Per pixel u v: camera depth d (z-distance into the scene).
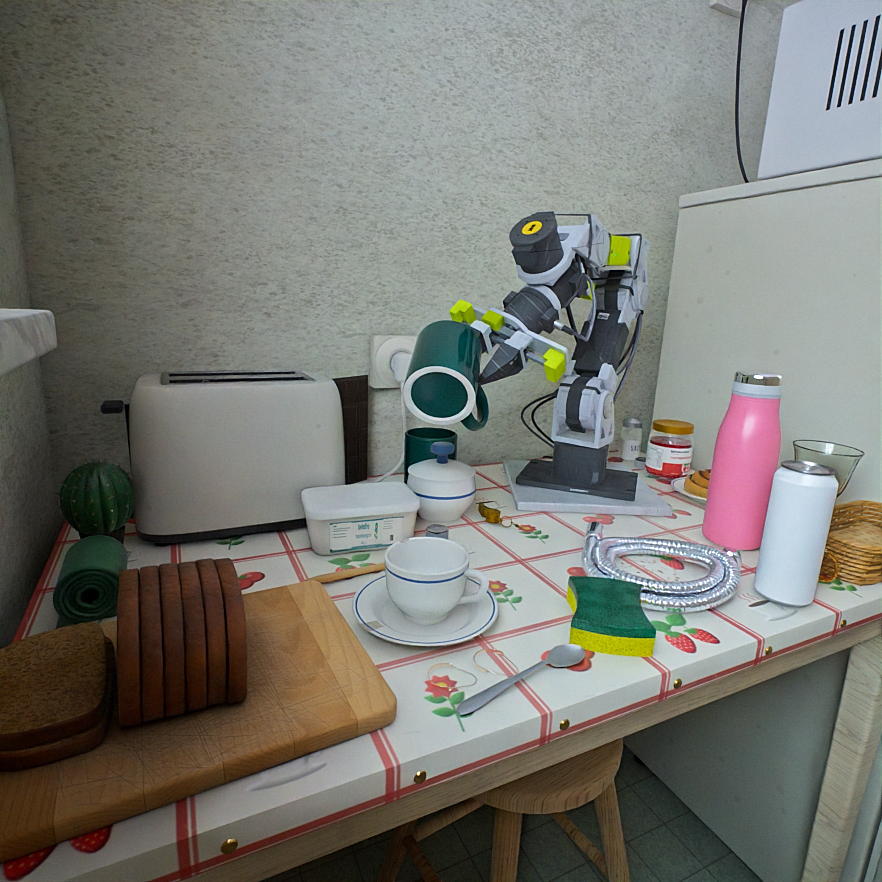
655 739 1.203
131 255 0.732
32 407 0.662
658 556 0.671
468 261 0.942
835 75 0.837
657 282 1.134
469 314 0.716
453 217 0.913
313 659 0.431
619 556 0.654
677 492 0.909
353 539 0.637
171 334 0.773
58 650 0.392
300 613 0.492
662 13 0.995
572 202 1.004
